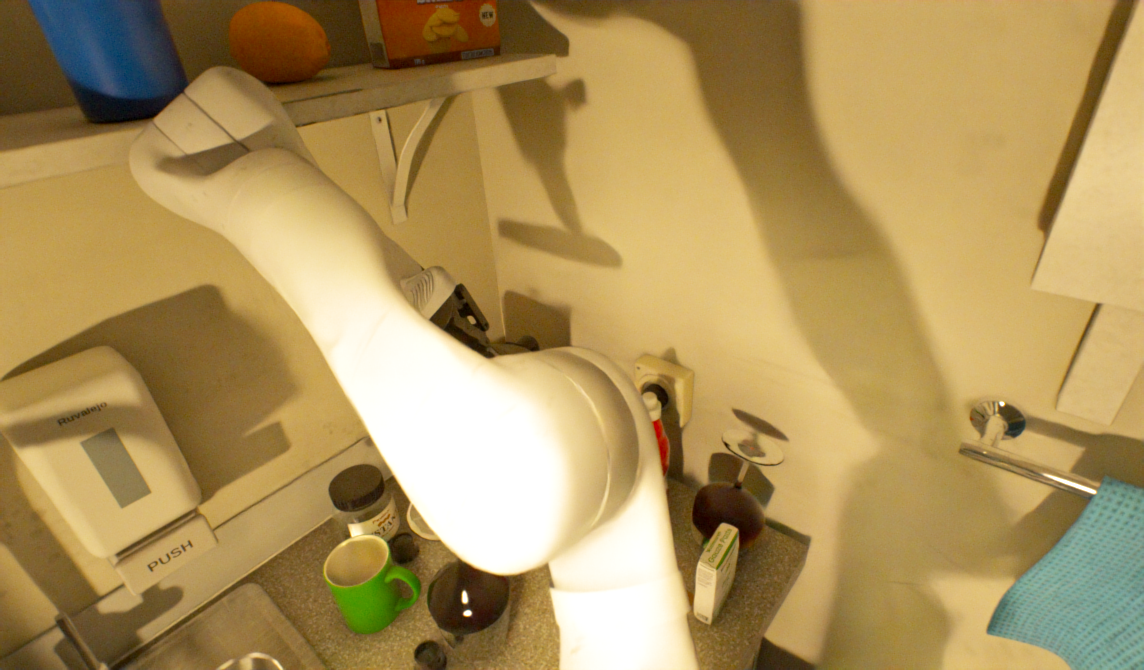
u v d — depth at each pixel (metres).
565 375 0.251
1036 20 0.449
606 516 0.260
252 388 0.759
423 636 0.726
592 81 0.734
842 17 0.531
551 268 0.935
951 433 0.628
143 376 0.659
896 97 0.530
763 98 0.607
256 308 0.733
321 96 0.501
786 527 0.842
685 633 0.277
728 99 0.631
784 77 0.585
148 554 0.620
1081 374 0.505
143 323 0.643
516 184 0.905
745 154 0.645
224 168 0.343
